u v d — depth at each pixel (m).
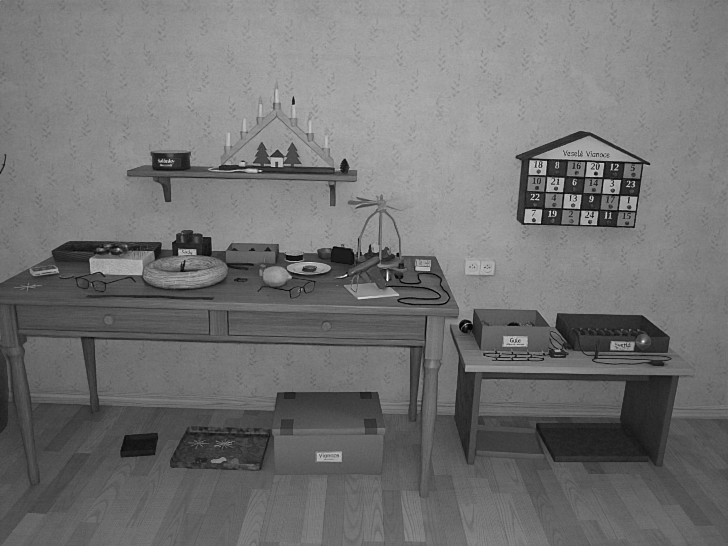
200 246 2.500
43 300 2.032
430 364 2.141
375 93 2.540
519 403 2.910
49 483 2.299
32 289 2.107
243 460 2.496
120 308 2.092
